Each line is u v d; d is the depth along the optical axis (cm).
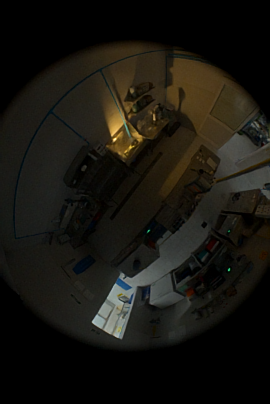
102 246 283.8
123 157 207.7
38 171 86.0
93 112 96.9
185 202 157.8
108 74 53.1
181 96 134.4
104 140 162.0
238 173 63.4
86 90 59.3
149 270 232.3
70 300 83.5
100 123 123.6
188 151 233.3
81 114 85.6
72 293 102.3
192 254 194.7
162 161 254.5
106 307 209.8
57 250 177.2
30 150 59.1
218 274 96.7
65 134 90.1
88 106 82.7
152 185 257.1
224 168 192.7
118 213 277.4
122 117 140.6
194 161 157.2
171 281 166.9
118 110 125.6
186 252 209.3
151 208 252.3
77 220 217.7
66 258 179.2
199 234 205.0
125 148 217.0
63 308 57.0
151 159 264.1
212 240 172.5
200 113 146.2
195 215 215.3
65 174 131.4
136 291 206.8
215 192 200.9
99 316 150.4
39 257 116.0
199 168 153.4
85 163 130.7
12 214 62.7
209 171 146.0
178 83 99.6
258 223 65.7
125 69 55.0
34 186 90.2
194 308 72.6
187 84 88.9
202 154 152.0
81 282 145.3
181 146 240.5
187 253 207.8
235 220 117.8
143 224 254.1
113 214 289.2
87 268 196.9
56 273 119.6
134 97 107.8
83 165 129.7
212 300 55.1
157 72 79.1
